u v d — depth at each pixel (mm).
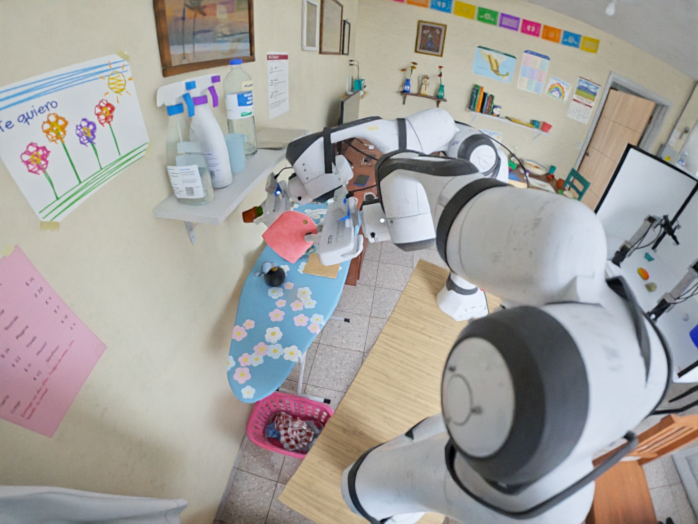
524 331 114
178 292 660
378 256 2435
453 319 1001
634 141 2092
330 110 1866
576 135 2196
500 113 2329
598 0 970
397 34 2050
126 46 314
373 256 2431
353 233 576
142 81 383
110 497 239
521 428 94
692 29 683
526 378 100
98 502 210
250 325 833
